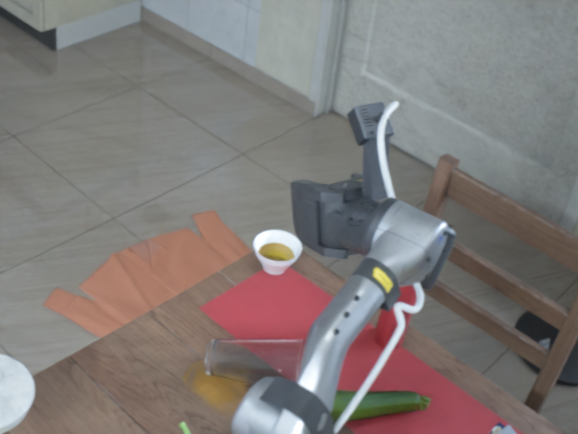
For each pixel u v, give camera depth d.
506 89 2.826
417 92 3.149
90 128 3.397
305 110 3.510
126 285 2.657
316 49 3.360
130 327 1.508
